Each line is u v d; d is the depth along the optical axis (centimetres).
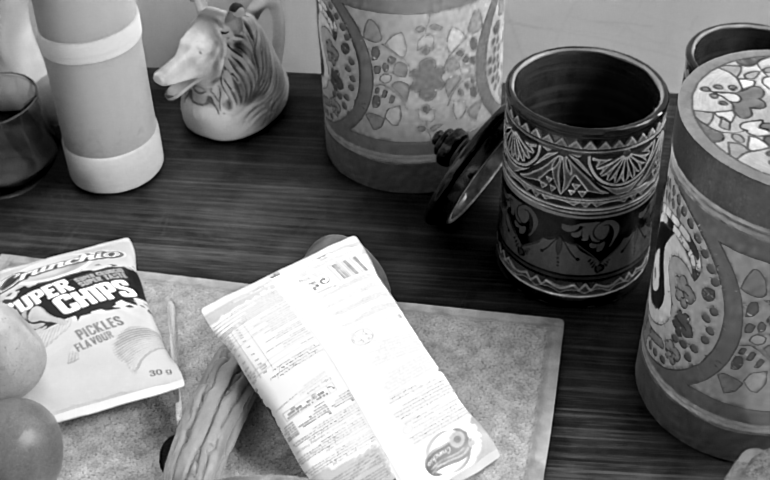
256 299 63.2
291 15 100.3
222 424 60.8
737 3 92.8
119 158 81.9
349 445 59.4
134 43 78.3
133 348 65.3
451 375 67.7
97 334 65.5
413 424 60.8
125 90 79.3
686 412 61.6
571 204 67.5
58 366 63.8
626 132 64.3
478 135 72.0
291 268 65.3
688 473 61.3
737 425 59.9
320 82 96.0
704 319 57.3
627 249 70.5
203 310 63.0
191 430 60.1
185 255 78.2
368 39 75.5
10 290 70.4
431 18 73.9
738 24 74.1
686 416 61.8
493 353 69.0
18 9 88.7
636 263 72.1
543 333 70.3
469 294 74.0
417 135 79.7
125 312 67.4
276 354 60.9
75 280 70.1
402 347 62.6
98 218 81.9
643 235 71.2
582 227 68.5
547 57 71.5
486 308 72.9
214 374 63.3
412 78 76.7
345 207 81.9
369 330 62.3
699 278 56.3
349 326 62.1
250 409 66.0
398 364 61.9
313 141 88.9
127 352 65.0
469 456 61.5
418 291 74.4
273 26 93.3
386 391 60.9
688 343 59.1
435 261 76.8
